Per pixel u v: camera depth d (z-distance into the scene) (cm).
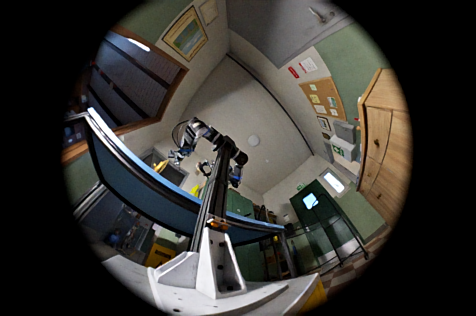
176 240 83.7
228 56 149.1
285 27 39.4
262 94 197.7
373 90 15.4
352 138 70.4
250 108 213.2
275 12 29.2
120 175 32.1
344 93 51.0
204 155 268.9
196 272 8.1
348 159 91.9
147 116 197.8
